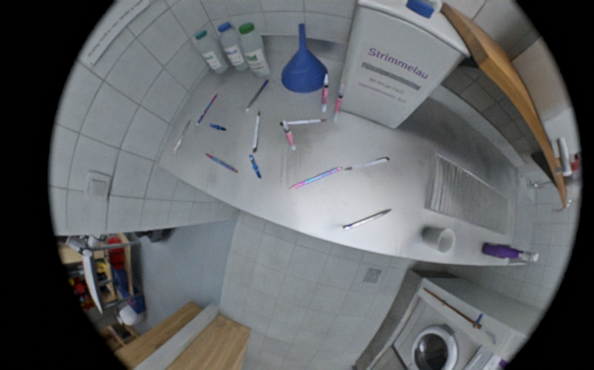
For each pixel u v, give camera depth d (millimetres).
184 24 224
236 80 432
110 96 124
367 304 1087
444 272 1078
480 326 237
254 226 1211
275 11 292
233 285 1105
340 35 350
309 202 365
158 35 169
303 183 363
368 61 219
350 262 1167
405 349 614
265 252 1174
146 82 223
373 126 401
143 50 155
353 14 265
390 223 357
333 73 435
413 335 658
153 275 1040
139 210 315
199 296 1052
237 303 1068
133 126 238
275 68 439
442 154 392
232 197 364
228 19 313
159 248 1121
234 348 680
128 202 264
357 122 403
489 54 70
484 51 74
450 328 429
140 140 280
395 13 113
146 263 1061
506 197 368
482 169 388
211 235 1184
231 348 666
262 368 872
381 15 125
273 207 362
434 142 399
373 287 1121
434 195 349
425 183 375
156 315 895
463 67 171
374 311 1069
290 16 308
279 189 369
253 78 431
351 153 387
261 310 1065
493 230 340
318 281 1135
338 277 1143
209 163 379
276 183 372
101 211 153
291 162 381
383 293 1106
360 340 996
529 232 345
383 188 372
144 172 324
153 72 230
